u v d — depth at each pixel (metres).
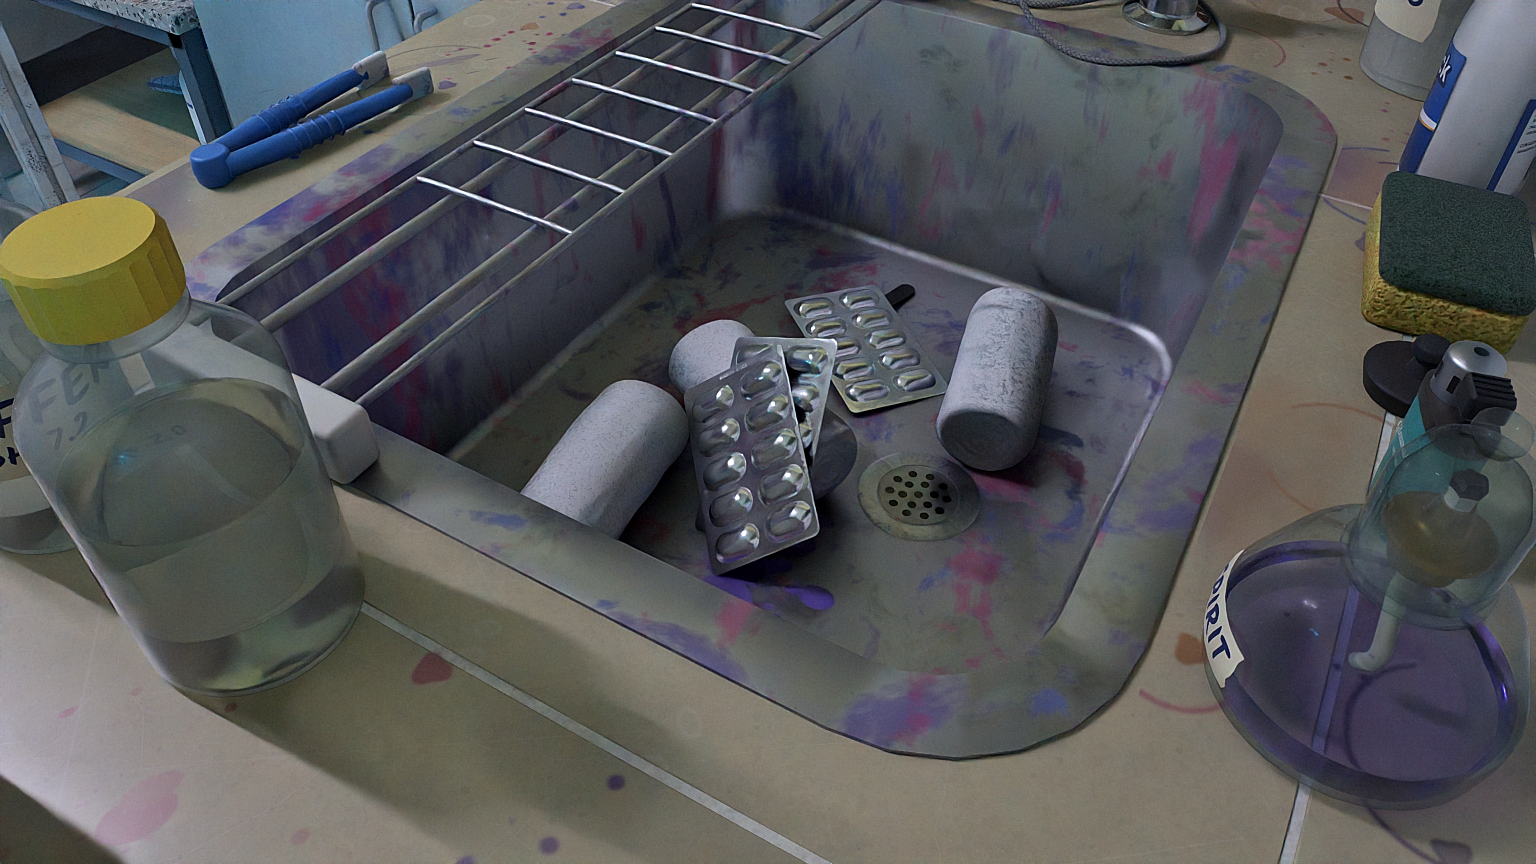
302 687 0.310
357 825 0.280
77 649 0.317
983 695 0.309
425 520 0.354
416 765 0.293
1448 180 0.486
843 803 0.287
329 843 0.276
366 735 0.299
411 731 0.300
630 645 0.322
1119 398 0.651
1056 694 0.310
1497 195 0.464
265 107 1.577
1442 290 0.418
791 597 0.540
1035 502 0.589
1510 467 0.382
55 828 0.277
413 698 0.308
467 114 0.555
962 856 0.276
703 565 0.554
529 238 0.444
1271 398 0.407
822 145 0.747
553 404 0.640
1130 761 0.296
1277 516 0.363
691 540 0.566
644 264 0.720
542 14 0.650
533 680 0.313
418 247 0.539
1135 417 0.639
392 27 1.340
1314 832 0.282
